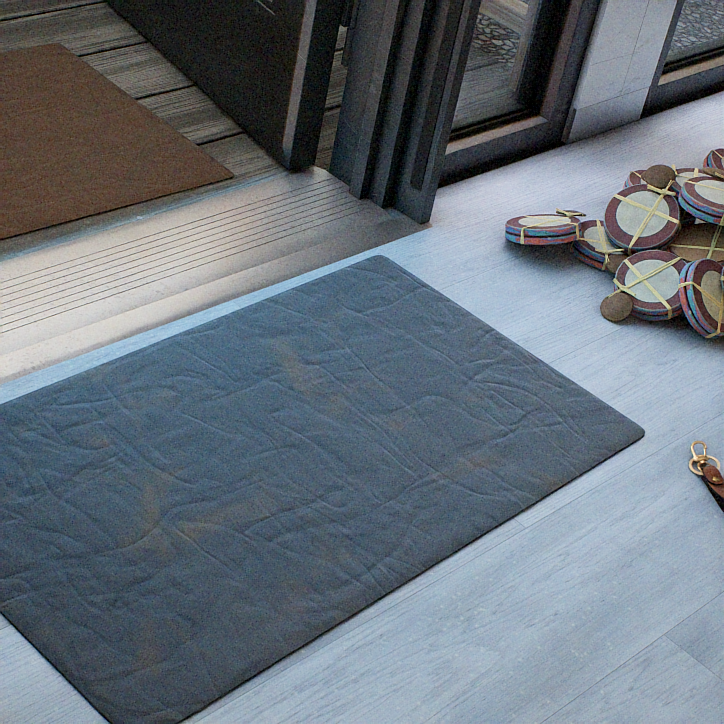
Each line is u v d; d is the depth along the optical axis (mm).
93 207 1946
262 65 2106
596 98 2337
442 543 1545
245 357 1743
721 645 1504
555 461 1688
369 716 1350
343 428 1669
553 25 2239
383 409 1709
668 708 1422
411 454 1653
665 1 2328
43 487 1507
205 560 1465
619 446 1734
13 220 1888
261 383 1708
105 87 2218
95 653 1346
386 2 1934
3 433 1562
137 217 1954
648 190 2069
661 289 1967
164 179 2035
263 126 2137
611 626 1498
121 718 1293
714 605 1550
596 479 1683
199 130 2174
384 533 1542
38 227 1889
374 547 1522
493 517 1592
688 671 1466
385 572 1495
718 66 2593
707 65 2586
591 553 1581
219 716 1320
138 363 1698
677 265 1986
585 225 2103
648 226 2046
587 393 1807
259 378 1715
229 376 1708
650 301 1958
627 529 1623
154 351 1721
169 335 1759
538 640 1464
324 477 1596
